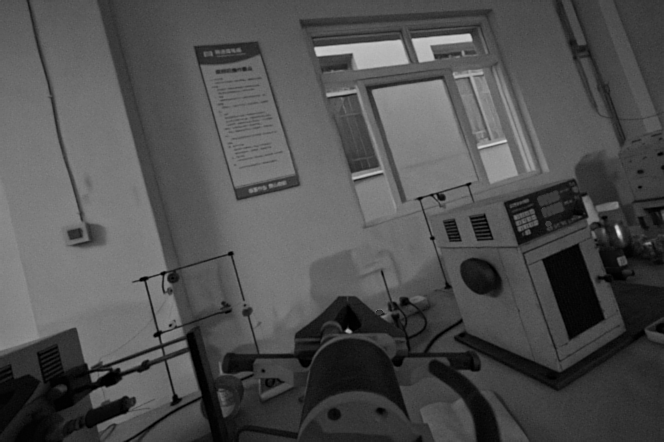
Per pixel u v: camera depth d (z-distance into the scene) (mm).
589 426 364
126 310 1131
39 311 1057
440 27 2106
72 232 1089
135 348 1122
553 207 498
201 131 1459
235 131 1500
